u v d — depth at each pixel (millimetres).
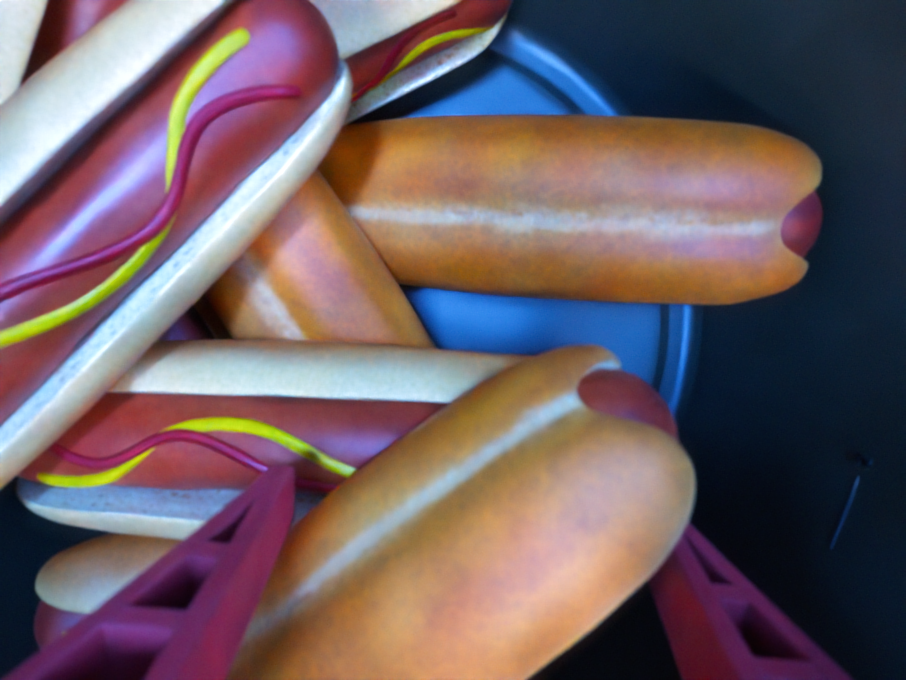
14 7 112
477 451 104
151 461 144
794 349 172
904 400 137
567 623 94
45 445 132
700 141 144
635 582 95
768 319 183
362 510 111
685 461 95
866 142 136
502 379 110
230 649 90
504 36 213
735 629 87
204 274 131
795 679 79
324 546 112
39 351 120
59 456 145
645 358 219
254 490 110
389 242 176
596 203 151
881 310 143
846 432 151
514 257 162
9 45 115
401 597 97
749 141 142
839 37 130
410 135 170
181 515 146
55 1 121
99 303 123
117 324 127
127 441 144
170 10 110
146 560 152
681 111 190
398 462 112
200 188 122
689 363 222
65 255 115
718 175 141
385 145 172
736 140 143
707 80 172
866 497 142
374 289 164
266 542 104
